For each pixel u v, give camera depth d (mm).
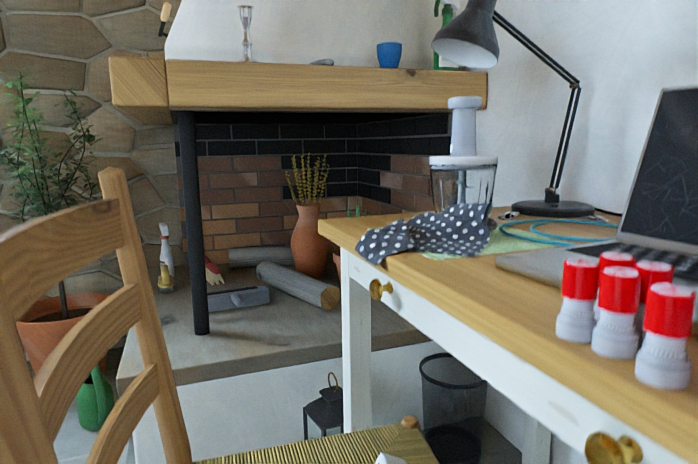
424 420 1340
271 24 1289
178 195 2104
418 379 1433
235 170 2116
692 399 285
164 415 634
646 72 919
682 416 271
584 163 1077
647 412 291
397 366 1399
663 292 293
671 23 866
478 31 856
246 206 2159
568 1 1085
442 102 1339
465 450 1372
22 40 1816
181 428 651
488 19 882
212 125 2051
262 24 1280
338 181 2293
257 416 1271
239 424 1257
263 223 2200
